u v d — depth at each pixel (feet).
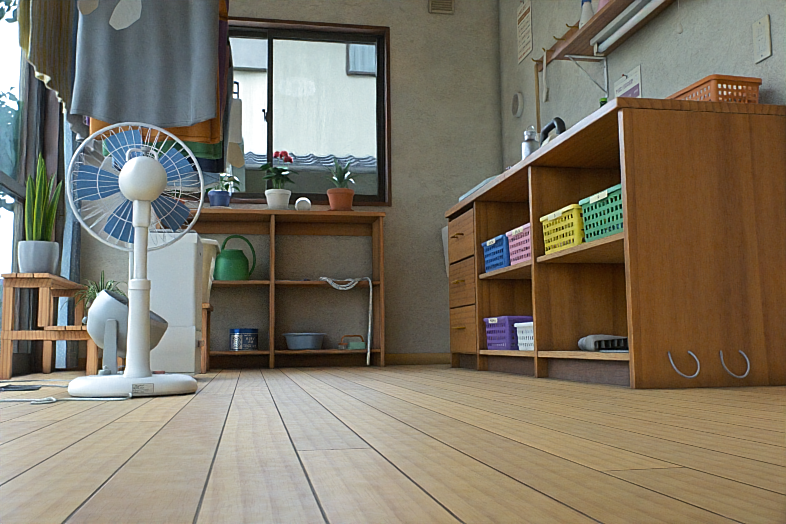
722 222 6.580
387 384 7.422
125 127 8.391
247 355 13.333
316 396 5.857
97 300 7.372
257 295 13.477
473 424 3.748
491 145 14.597
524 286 10.768
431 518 1.760
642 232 6.430
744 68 7.465
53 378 9.715
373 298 13.729
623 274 8.712
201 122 8.549
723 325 6.475
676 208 6.513
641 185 6.476
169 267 8.484
